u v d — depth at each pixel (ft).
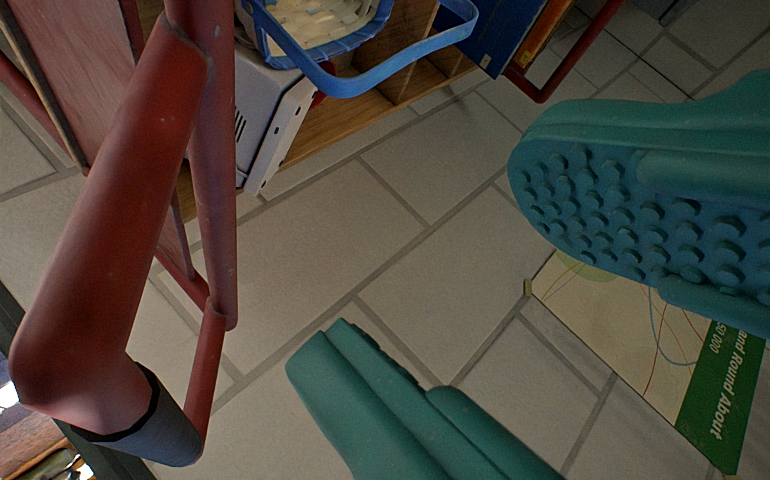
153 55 0.496
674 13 3.480
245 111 1.495
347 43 1.596
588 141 0.176
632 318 2.863
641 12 4.712
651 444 2.438
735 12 4.235
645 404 2.562
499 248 2.819
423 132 3.154
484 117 3.473
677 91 4.811
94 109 1.100
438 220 2.783
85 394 0.341
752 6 4.141
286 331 2.120
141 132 0.437
